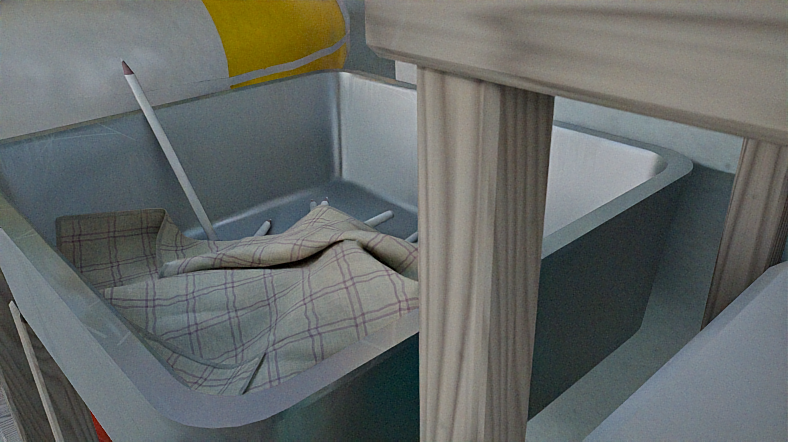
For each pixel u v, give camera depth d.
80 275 0.314
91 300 0.291
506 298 0.195
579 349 0.403
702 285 0.475
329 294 0.414
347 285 0.417
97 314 0.281
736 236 0.399
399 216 0.629
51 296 0.341
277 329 0.408
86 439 0.588
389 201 0.657
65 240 0.530
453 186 0.181
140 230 0.571
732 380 0.264
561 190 0.503
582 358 0.412
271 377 0.376
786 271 0.338
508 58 0.141
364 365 0.248
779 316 0.303
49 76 0.645
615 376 0.563
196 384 0.409
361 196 0.673
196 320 0.440
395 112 0.621
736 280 0.408
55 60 0.645
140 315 0.443
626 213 0.364
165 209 0.583
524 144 0.176
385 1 0.163
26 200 0.503
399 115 0.618
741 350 0.281
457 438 0.219
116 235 0.558
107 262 0.552
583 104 0.500
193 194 0.569
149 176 0.565
